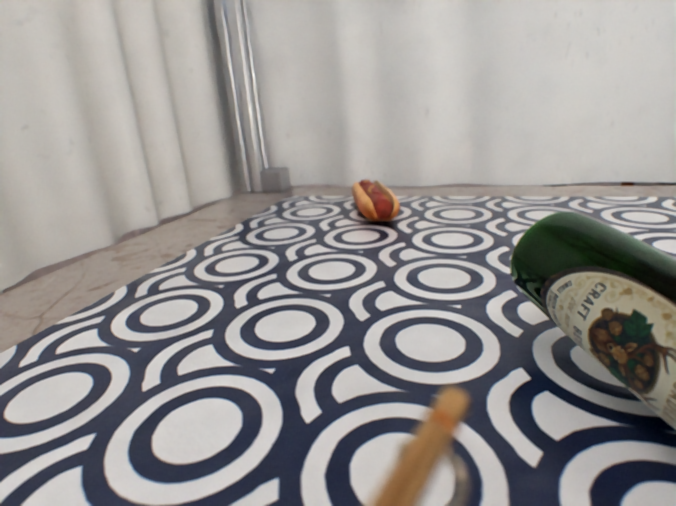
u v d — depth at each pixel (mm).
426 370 223
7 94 386
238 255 418
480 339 247
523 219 464
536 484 154
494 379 212
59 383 235
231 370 235
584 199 524
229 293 333
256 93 691
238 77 663
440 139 649
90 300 342
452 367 223
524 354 230
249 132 690
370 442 179
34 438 195
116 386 229
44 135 417
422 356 235
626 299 171
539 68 571
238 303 315
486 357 230
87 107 462
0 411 216
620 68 557
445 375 217
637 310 166
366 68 651
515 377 212
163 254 441
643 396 166
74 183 446
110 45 483
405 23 603
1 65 379
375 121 676
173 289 349
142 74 541
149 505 158
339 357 240
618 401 191
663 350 154
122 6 508
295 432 187
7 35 381
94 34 472
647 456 162
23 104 398
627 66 554
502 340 244
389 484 50
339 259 387
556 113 584
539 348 234
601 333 178
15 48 388
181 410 207
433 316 276
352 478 162
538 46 563
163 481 167
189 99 623
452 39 603
